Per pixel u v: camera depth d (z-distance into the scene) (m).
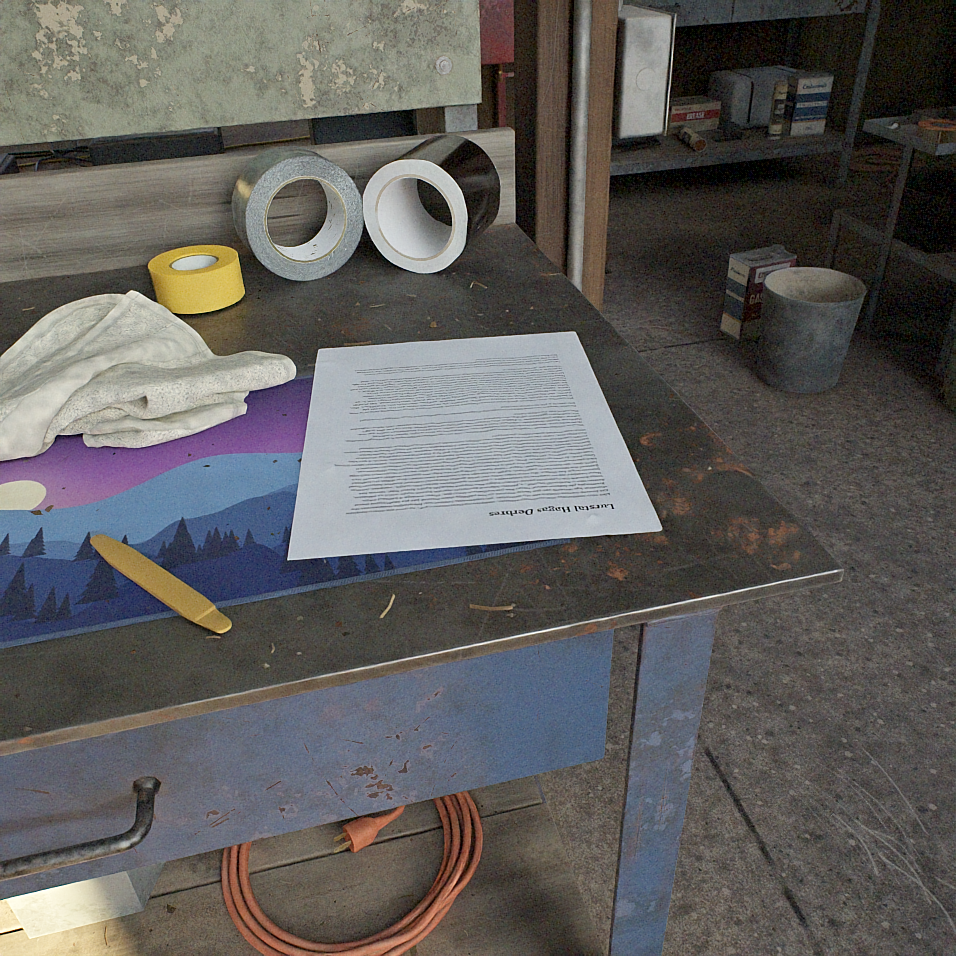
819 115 3.827
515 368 0.679
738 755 1.402
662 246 3.388
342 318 0.775
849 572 1.761
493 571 0.478
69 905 0.956
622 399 0.633
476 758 0.572
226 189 0.884
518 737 0.571
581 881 1.234
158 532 0.518
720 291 2.994
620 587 0.463
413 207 0.910
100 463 0.585
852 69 4.291
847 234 3.422
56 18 0.790
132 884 0.963
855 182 3.999
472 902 0.987
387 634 0.440
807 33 4.141
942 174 2.719
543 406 0.626
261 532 0.514
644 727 0.584
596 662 0.549
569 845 1.281
